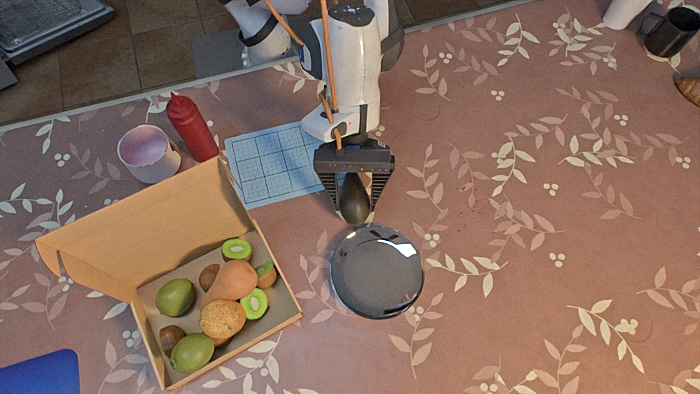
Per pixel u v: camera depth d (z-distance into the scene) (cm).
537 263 84.4
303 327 79.2
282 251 84.8
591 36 106.9
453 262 84.3
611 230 87.2
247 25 97.1
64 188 89.6
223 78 100.0
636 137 95.8
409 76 101.7
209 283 76.9
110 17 204.1
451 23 107.3
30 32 185.7
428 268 83.8
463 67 102.9
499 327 79.6
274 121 96.5
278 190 89.6
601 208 89.1
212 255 84.3
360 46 61.6
